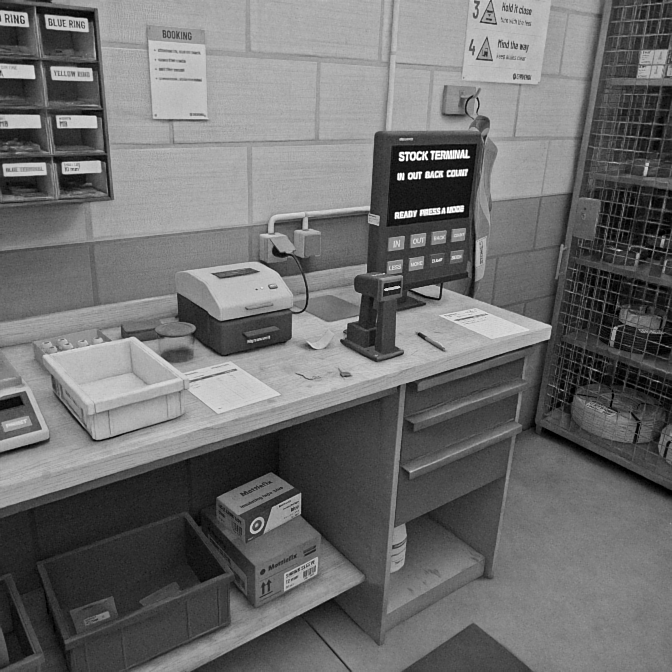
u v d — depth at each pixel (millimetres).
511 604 2017
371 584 1816
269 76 1727
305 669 1764
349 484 1815
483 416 1799
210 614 1594
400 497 1685
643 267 2633
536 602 2029
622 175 2550
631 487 2653
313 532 1787
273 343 1571
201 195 1716
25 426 1090
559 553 2251
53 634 1598
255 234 1852
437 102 2111
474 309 1905
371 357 1513
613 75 2537
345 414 1766
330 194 1968
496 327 1763
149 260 1684
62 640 1389
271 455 2152
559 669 1793
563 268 2745
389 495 1667
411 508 1729
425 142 1658
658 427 2826
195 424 1200
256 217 1837
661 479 2562
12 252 1481
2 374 1155
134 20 1483
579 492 2606
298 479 2052
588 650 1859
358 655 1814
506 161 2404
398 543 2000
